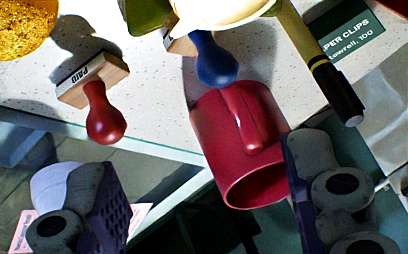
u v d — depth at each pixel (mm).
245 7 347
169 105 556
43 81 477
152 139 593
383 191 2266
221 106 541
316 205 145
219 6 339
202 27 355
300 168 154
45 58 457
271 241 2564
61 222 154
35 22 381
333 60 538
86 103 489
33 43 395
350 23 501
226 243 2728
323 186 146
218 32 495
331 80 415
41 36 395
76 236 151
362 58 590
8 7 365
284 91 595
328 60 428
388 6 498
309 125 2529
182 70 521
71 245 150
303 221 139
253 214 2663
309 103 628
